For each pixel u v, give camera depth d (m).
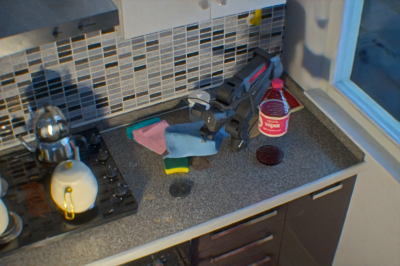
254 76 1.940
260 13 2.155
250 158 2.085
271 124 1.916
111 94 2.131
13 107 1.951
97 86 2.077
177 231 1.809
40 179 1.927
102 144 2.077
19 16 1.301
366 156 2.065
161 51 2.118
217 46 2.231
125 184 1.916
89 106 2.116
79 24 1.353
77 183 1.699
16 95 1.927
